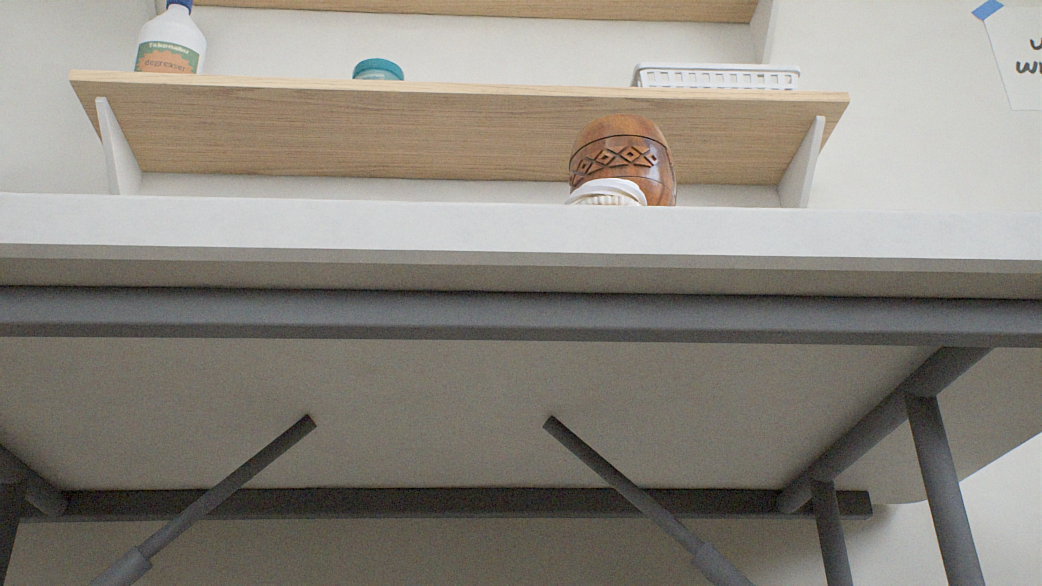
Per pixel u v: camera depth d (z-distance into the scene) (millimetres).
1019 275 685
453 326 677
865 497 1145
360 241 650
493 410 905
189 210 652
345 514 1101
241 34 1537
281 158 1378
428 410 902
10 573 1138
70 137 1426
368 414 908
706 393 875
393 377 831
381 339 763
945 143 1519
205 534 1169
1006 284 697
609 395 876
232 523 1177
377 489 1114
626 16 1591
